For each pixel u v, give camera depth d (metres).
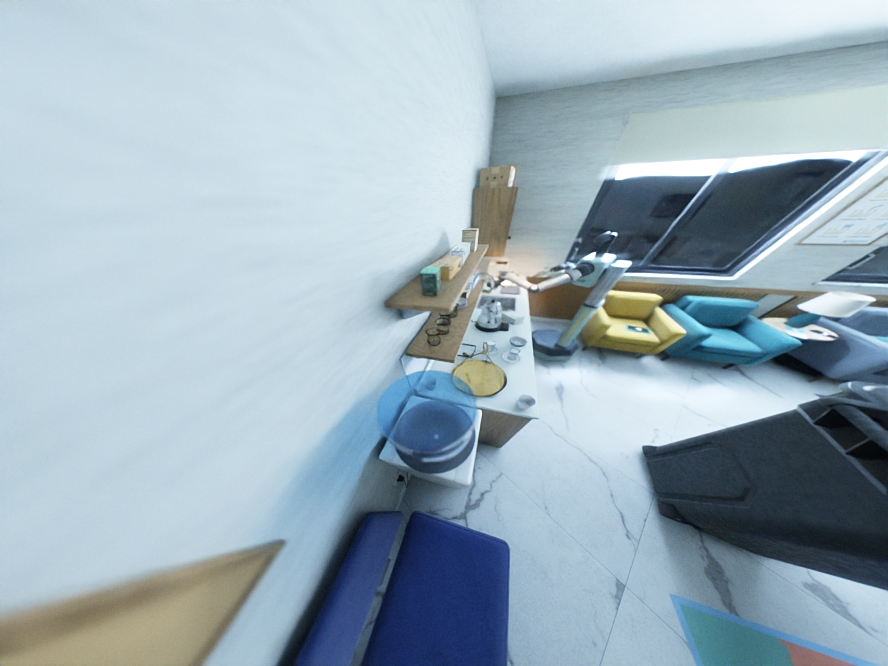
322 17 0.269
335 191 0.344
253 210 0.242
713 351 1.870
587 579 0.971
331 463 0.497
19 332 0.135
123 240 0.164
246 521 0.317
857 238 1.557
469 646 0.637
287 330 0.315
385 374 0.680
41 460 0.151
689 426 1.582
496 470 1.368
